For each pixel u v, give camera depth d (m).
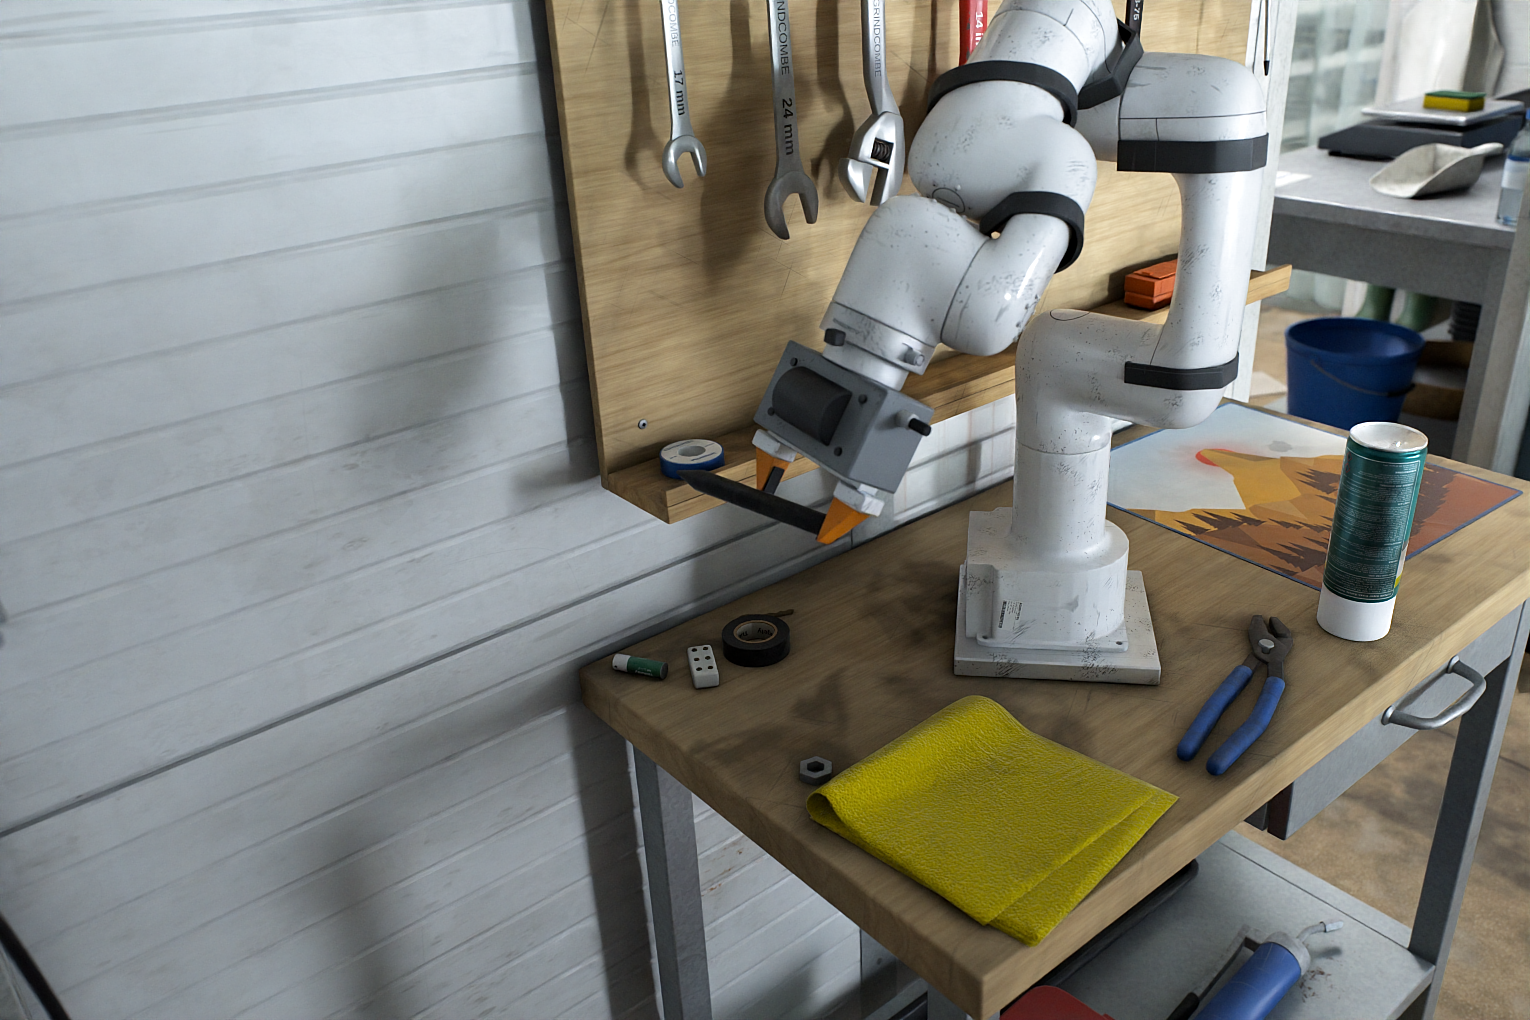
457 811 1.106
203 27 0.789
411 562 1.000
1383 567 1.077
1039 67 0.838
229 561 0.905
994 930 0.823
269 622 0.939
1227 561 1.256
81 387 0.808
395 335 0.932
